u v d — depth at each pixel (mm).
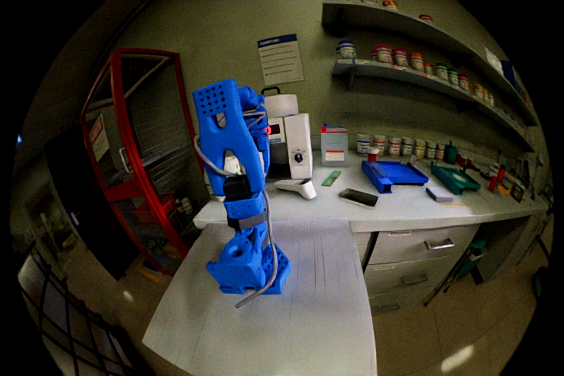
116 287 1102
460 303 534
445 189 329
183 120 793
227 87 126
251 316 168
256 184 190
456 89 257
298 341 135
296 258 238
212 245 288
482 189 298
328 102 686
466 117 414
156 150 1026
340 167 587
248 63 612
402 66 337
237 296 194
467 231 279
